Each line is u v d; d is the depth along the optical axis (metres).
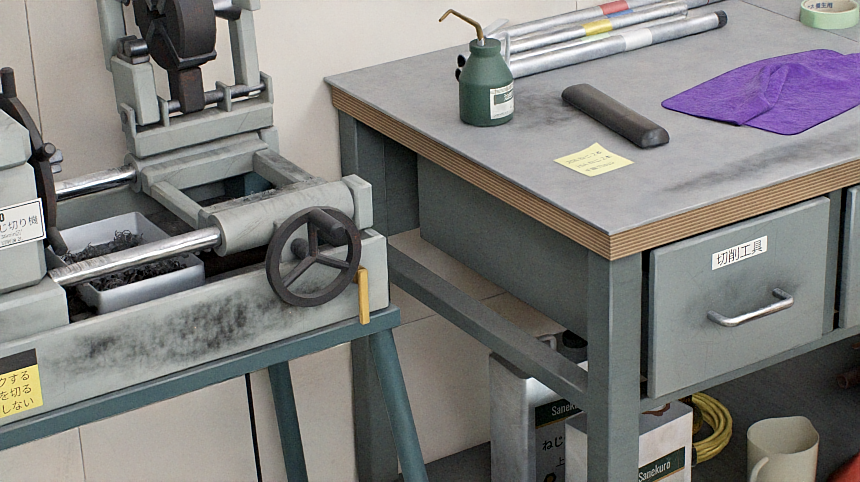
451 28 2.905
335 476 3.083
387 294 2.429
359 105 2.749
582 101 2.626
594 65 2.814
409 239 3.000
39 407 2.206
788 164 2.439
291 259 2.347
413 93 2.729
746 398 3.272
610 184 2.398
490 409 2.912
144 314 2.241
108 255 2.250
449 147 2.541
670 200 2.346
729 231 2.380
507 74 2.587
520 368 2.563
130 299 2.315
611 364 2.364
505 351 2.587
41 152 2.176
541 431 2.851
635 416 2.419
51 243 2.230
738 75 2.747
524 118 2.622
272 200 2.350
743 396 3.279
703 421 3.206
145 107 2.468
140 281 2.314
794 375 3.341
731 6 3.053
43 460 2.772
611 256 2.294
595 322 2.367
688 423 2.701
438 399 3.147
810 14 2.937
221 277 2.401
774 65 2.719
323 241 2.513
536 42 2.854
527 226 2.581
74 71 2.588
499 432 2.903
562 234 2.511
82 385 2.228
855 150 2.475
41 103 2.577
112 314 2.220
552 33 2.874
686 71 2.776
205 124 2.524
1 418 2.184
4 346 2.156
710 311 2.406
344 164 2.848
